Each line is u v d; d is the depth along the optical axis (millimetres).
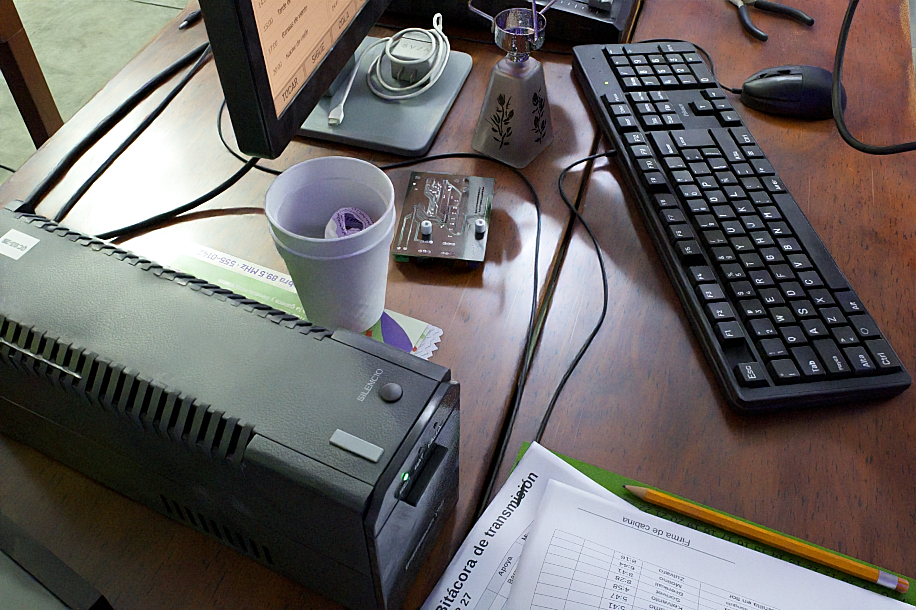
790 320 597
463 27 904
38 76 1498
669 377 591
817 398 563
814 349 582
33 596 440
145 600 484
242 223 698
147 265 474
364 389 417
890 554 502
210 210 708
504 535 501
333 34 616
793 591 482
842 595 482
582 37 865
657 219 670
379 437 399
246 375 423
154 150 763
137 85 832
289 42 554
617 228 693
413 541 454
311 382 420
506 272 659
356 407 410
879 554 502
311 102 600
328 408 410
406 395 415
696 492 530
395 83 814
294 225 589
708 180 699
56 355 441
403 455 392
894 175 738
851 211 707
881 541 508
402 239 663
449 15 894
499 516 513
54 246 486
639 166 708
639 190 695
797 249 648
